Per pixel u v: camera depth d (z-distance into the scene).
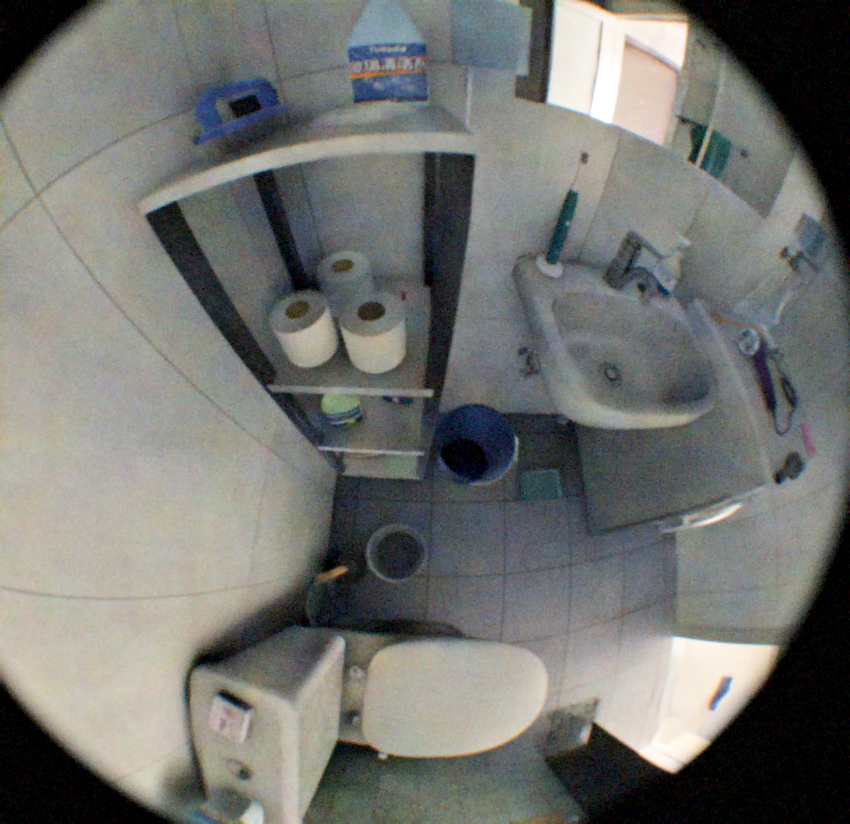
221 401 0.417
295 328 0.443
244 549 0.449
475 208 0.474
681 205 0.309
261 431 0.550
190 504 0.325
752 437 0.248
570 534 0.914
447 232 0.234
